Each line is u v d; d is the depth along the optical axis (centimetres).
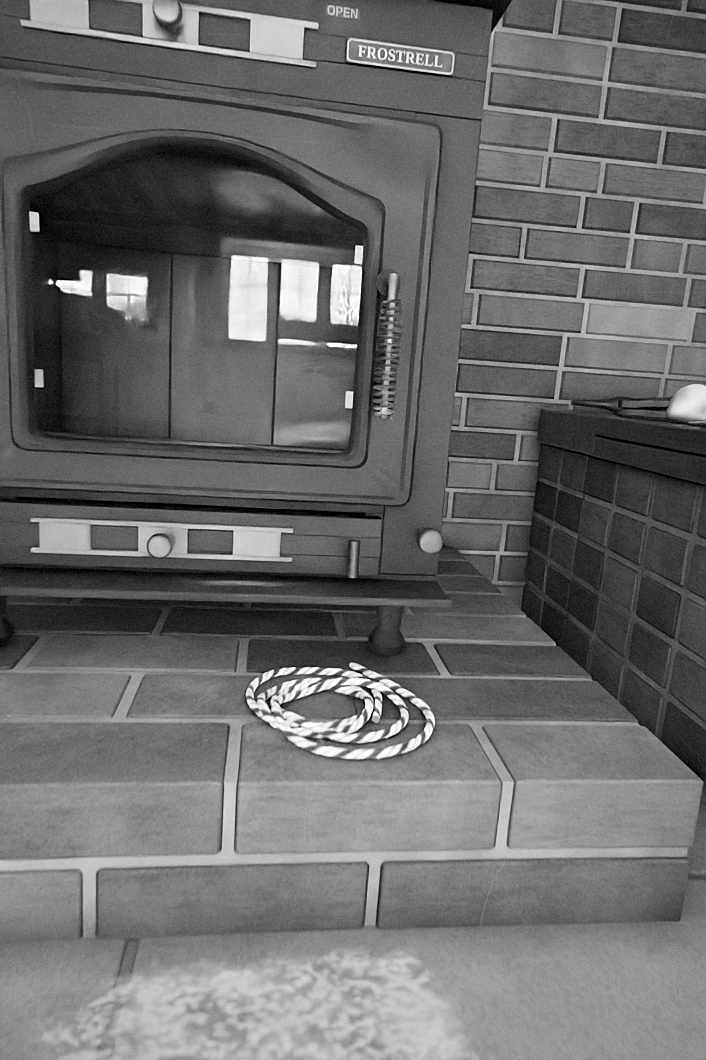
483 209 137.4
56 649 83.4
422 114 73.2
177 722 68.9
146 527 76.2
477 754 66.2
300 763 62.5
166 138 68.1
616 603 115.3
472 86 73.2
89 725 66.5
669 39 135.2
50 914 59.6
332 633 94.7
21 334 70.3
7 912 59.0
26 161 67.0
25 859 58.6
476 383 144.7
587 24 132.9
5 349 70.8
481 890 64.1
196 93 67.7
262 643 89.5
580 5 132.0
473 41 72.3
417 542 77.8
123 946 60.1
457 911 64.3
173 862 60.4
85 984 56.3
